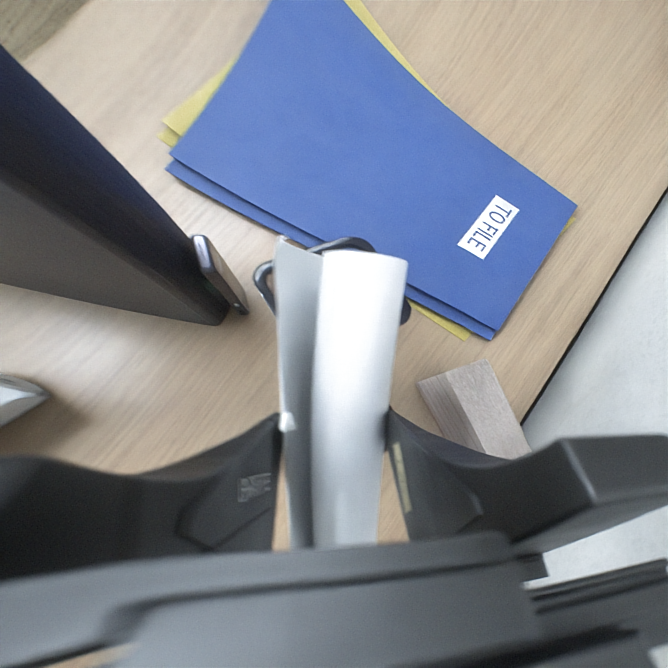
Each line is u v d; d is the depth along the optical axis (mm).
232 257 277
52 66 245
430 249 322
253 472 89
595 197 400
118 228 137
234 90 265
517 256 352
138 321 256
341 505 145
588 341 390
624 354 316
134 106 256
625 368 302
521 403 370
